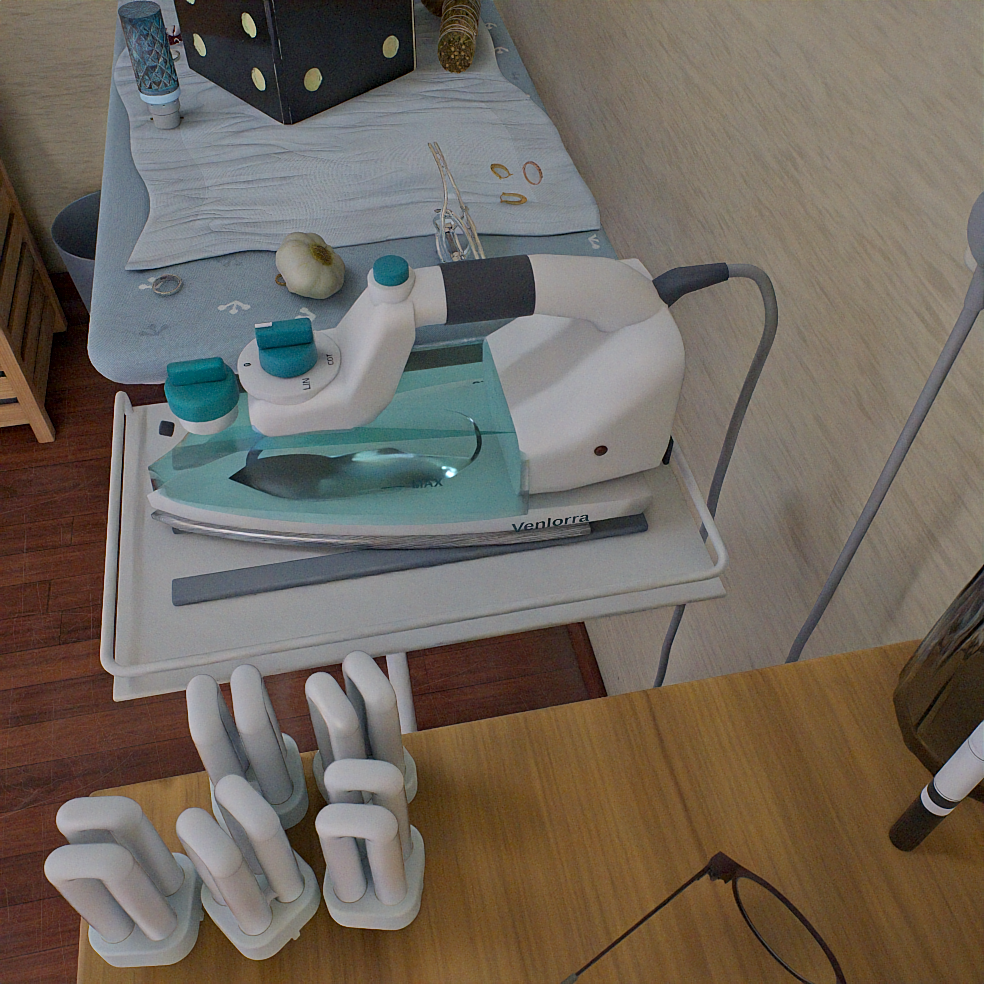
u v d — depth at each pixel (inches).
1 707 55.89
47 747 54.35
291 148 31.22
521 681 57.61
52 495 66.27
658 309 19.56
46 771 53.44
